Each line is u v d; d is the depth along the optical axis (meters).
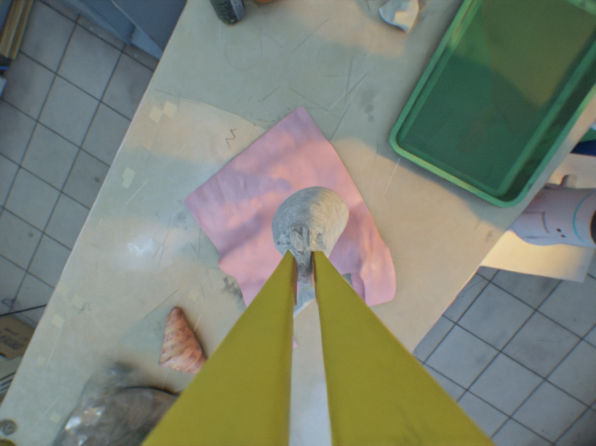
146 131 0.433
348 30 0.384
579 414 1.263
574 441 1.283
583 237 0.440
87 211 1.347
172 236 0.455
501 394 1.284
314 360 0.463
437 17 0.371
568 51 0.359
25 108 1.299
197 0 0.397
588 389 1.242
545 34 0.359
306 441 0.488
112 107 1.258
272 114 0.411
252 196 0.410
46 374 0.520
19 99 1.295
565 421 1.274
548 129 0.371
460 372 1.288
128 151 0.440
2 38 1.189
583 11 0.351
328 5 0.382
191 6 0.399
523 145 0.381
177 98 0.420
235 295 0.459
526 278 1.196
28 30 1.242
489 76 0.372
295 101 0.405
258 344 0.065
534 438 1.301
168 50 0.411
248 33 0.397
